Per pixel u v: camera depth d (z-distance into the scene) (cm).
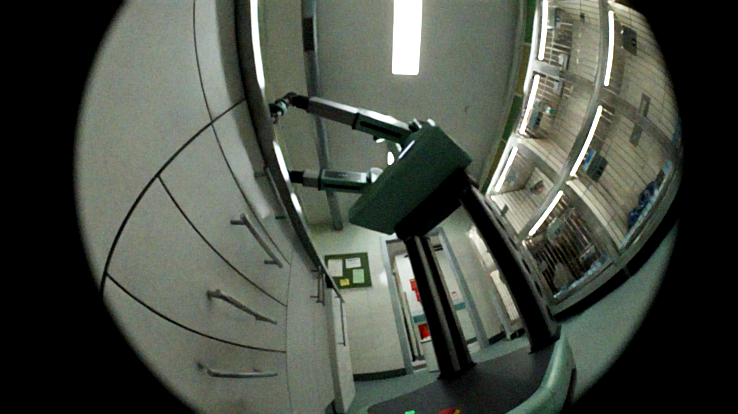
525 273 38.7
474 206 65.5
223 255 22.7
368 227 90.3
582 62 82.5
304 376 30.8
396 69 178.3
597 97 52.8
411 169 72.2
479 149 264.1
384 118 84.6
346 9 136.8
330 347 66.8
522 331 111.3
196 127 19.2
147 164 9.7
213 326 13.3
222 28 20.2
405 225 87.3
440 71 188.0
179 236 13.9
